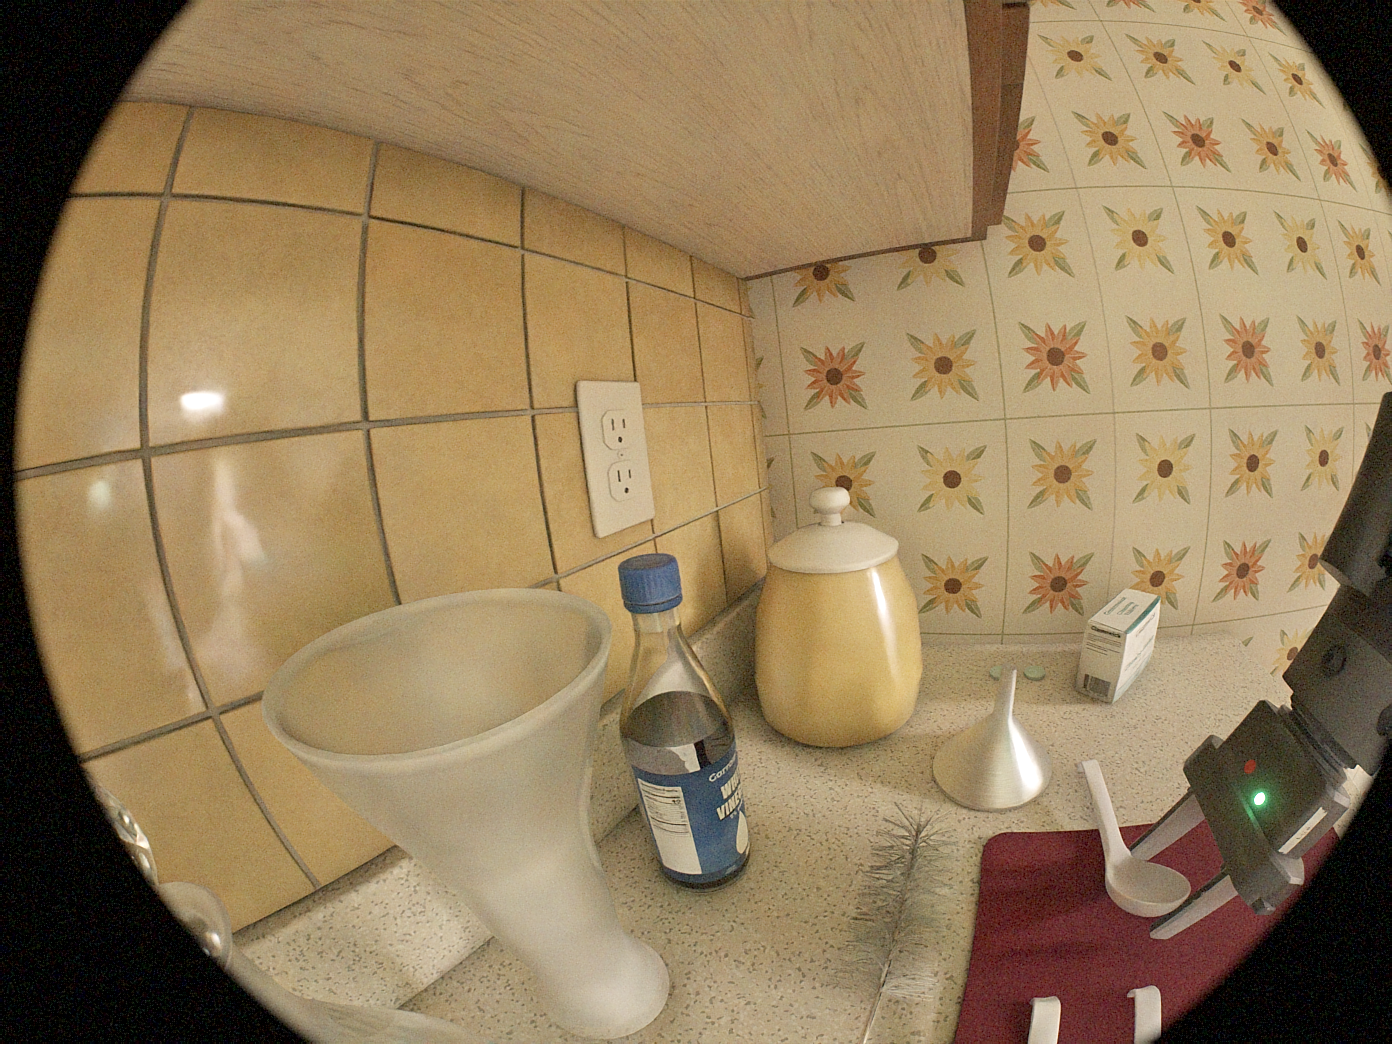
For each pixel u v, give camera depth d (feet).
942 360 1.610
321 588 0.513
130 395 0.255
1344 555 0.271
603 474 1.082
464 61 0.453
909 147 0.862
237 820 0.284
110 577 0.216
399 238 0.628
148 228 0.235
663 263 1.364
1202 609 1.187
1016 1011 0.307
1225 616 1.129
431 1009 0.339
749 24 0.490
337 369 0.552
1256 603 1.048
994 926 0.508
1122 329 1.267
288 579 0.467
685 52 0.546
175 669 0.281
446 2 0.328
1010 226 1.402
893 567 1.270
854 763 1.134
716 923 0.655
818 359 1.833
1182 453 1.206
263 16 0.188
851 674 1.161
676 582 0.746
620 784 0.993
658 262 1.340
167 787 0.205
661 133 0.778
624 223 1.192
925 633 1.767
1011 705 0.933
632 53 0.531
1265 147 0.737
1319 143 0.535
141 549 0.266
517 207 0.863
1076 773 0.845
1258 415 1.013
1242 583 1.088
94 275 0.172
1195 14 0.677
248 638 0.394
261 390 0.441
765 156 0.908
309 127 0.428
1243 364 1.024
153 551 0.283
